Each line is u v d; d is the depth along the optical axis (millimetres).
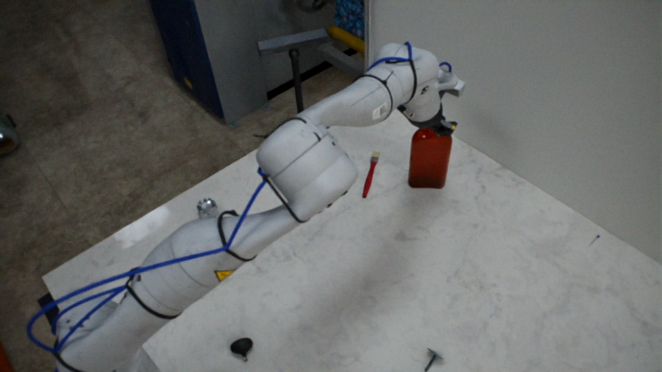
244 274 1133
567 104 1067
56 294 1123
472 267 1114
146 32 3269
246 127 2584
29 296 1976
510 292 1067
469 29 1164
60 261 2082
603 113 1012
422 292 1079
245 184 1317
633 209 1075
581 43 970
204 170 2393
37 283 2015
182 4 2149
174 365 999
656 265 1091
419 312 1048
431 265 1123
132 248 1198
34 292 1987
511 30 1078
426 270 1115
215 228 630
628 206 1081
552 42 1017
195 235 628
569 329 1005
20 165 2486
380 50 818
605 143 1044
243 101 2577
